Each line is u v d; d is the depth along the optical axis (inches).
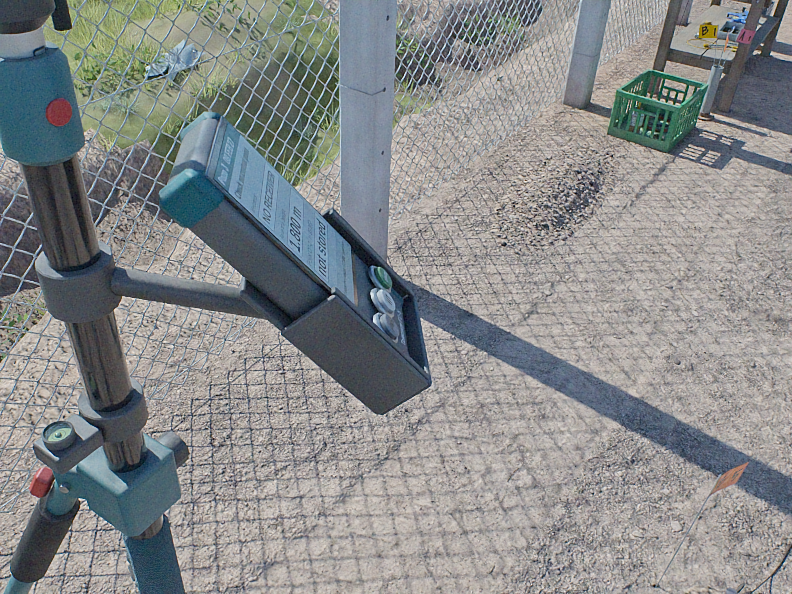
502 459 71.45
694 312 92.07
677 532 65.41
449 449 72.19
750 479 70.74
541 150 128.92
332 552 62.27
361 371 17.81
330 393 77.77
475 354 83.91
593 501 67.84
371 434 73.34
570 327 88.72
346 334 17.06
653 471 71.01
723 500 68.55
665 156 129.43
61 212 16.19
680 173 124.21
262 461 69.92
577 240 105.09
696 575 61.98
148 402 72.32
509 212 109.81
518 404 77.68
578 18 137.04
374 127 80.67
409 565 61.60
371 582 60.16
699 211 113.72
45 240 16.65
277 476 68.56
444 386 79.35
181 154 16.33
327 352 17.35
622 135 134.30
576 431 74.89
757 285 97.90
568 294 94.24
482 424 75.11
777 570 62.67
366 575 60.66
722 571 62.39
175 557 25.12
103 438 20.02
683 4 194.78
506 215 109.05
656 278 98.13
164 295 18.09
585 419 76.33
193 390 77.19
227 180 15.55
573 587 60.60
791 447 74.37
